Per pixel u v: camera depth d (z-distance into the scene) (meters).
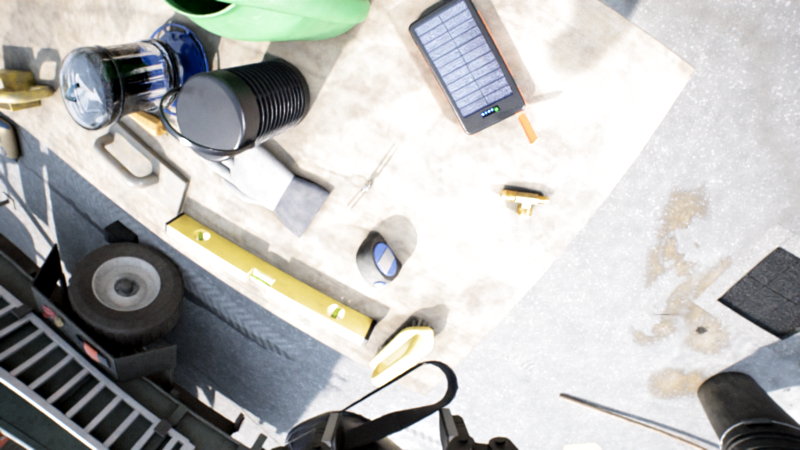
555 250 0.518
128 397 1.447
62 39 0.623
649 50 0.374
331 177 0.573
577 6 0.381
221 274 0.749
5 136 2.067
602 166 0.450
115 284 1.761
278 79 0.455
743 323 1.231
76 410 1.283
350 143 0.540
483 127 0.451
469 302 0.598
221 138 0.400
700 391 1.399
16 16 0.636
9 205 2.627
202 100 0.386
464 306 0.605
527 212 0.485
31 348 1.424
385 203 0.565
